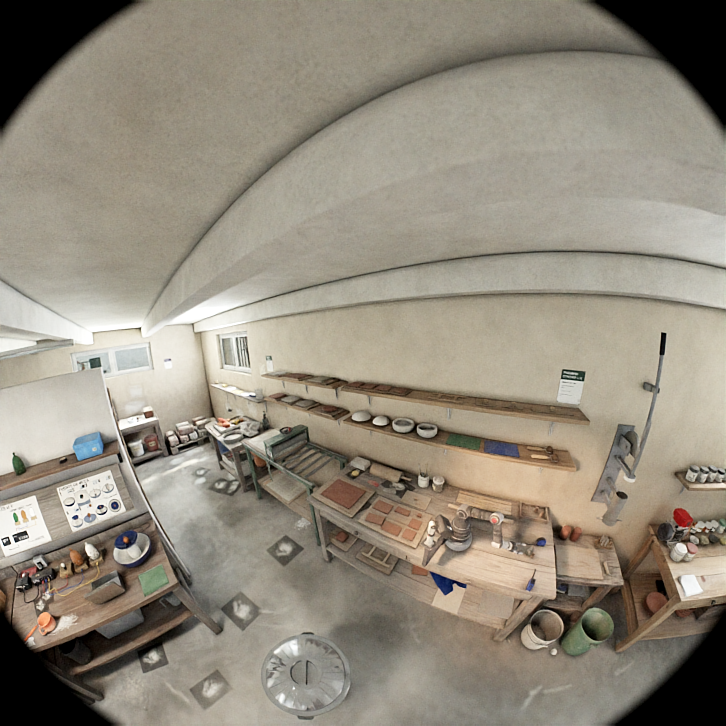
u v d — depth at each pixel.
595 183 0.164
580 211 0.471
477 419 1.404
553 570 0.710
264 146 0.331
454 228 0.781
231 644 0.799
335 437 2.256
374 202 0.316
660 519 0.622
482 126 0.175
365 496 1.512
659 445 0.689
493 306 1.227
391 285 1.438
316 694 0.417
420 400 1.397
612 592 0.710
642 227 0.392
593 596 0.646
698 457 0.479
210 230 0.631
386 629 1.039
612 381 0.877
